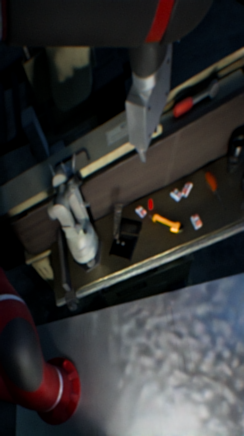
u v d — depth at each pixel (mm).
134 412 680
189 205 728
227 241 1483
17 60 2429
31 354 451
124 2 217
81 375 759
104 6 212
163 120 677
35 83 972
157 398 667
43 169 738
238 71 628
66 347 799
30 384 479
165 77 462
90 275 794
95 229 828
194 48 1889
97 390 731
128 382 704
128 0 217
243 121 653
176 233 723
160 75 424
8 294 464
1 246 844
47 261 959
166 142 655
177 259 923
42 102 1027
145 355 704
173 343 684
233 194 689
